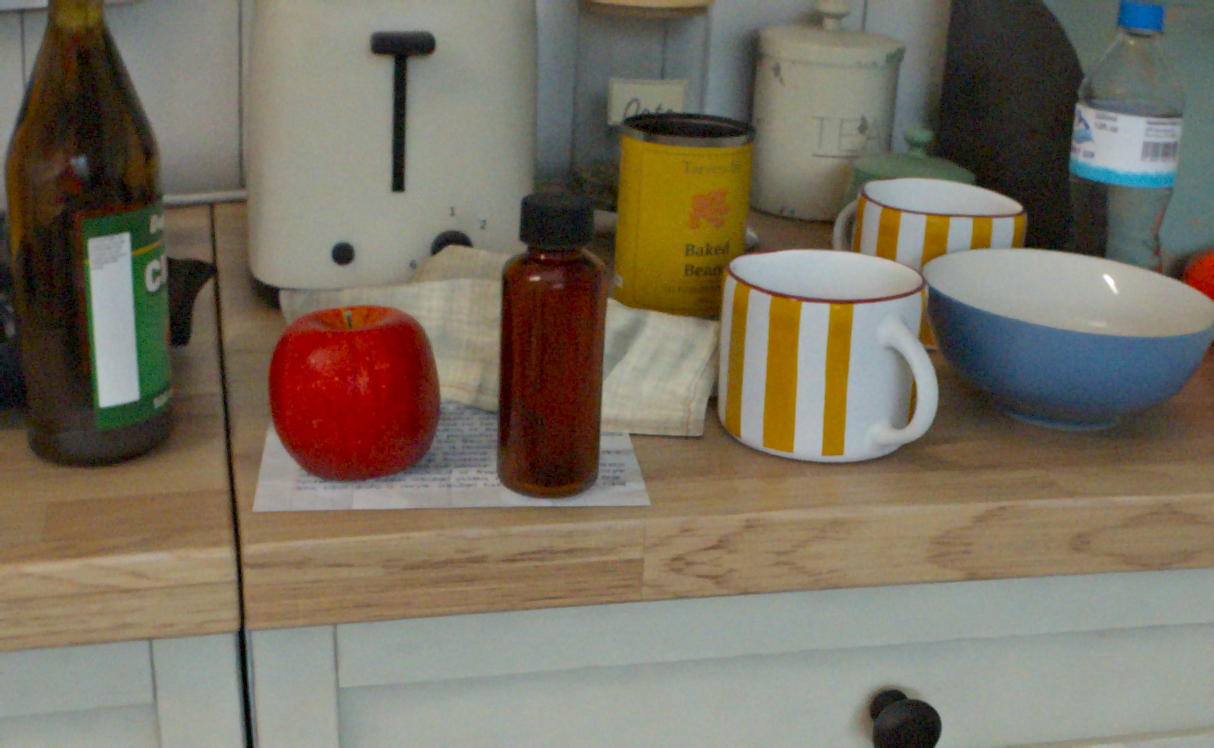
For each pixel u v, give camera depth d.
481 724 0.801
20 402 0.789
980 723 0.888
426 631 0.759
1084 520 0.809
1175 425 0.907
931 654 0.857
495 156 0.932
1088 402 0.844
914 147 1.076
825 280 0.853
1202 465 0.859
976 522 0.792
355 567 0.712
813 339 0.777
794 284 0.851
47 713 0.722
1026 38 1.091
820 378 0.787
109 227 0.697
